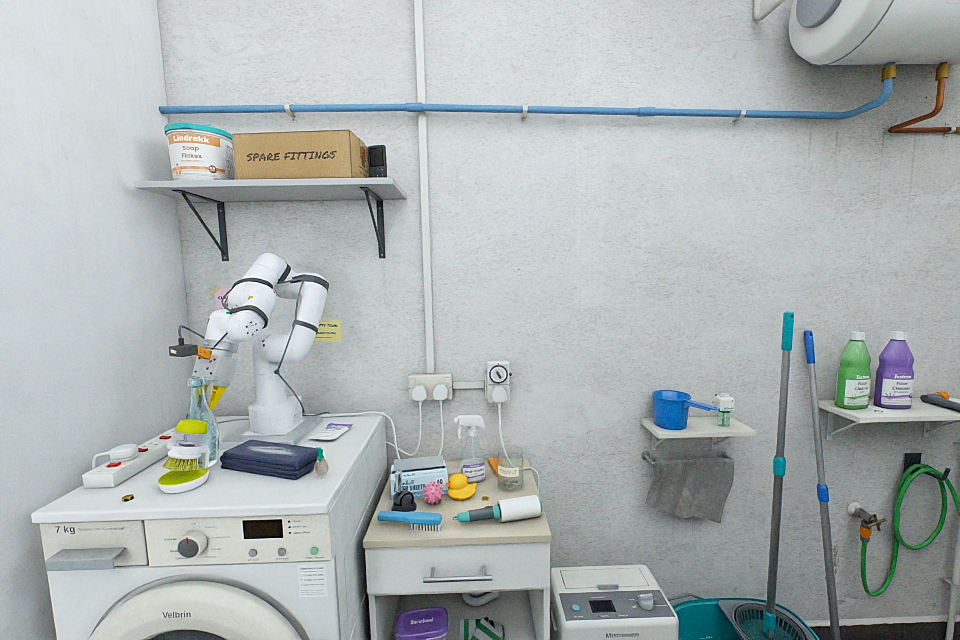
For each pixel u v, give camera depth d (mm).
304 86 1335
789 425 1502
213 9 1303
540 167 1381
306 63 1327
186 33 1309
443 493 1182
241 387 1438
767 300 1449
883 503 1545
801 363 1477
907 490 1541
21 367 884
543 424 1479
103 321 1082
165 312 1301
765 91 1371
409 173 1373
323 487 920
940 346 1483
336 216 1382
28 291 901
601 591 1214
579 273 1423
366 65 1332
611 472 1505
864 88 1378
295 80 1332
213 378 1041
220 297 1401
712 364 1470
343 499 962
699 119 1376
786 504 1536
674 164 1390
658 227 1412
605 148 1379
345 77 1335
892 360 1364
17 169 885
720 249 1425
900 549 1567
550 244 1409
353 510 1037
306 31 1317
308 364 1434
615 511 1522
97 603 880
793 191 1410
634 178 1392
